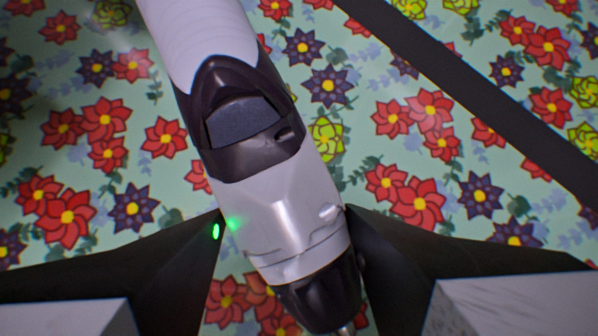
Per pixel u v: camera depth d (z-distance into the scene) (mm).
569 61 147
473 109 140
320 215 83
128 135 134
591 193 132
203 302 70
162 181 130
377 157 134
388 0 153
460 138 137
